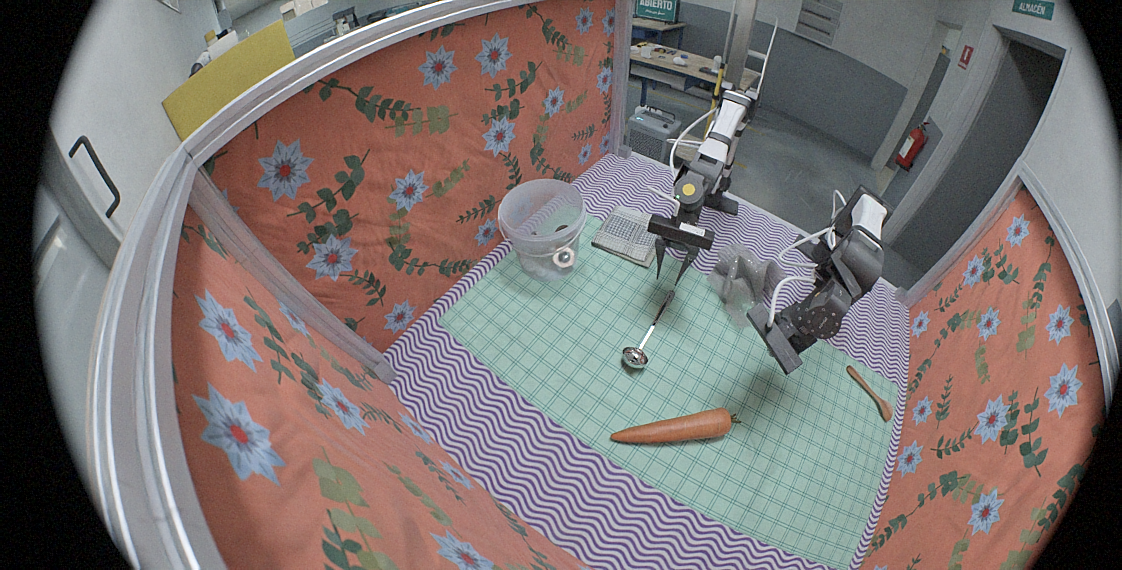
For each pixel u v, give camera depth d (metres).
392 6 6.748
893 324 0.678
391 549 0.145
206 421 0.082
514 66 0.611
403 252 0.613
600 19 0.738
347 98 0.366
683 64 1.892
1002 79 0.562
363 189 0.469
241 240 0.278
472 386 0.636
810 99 3.042
